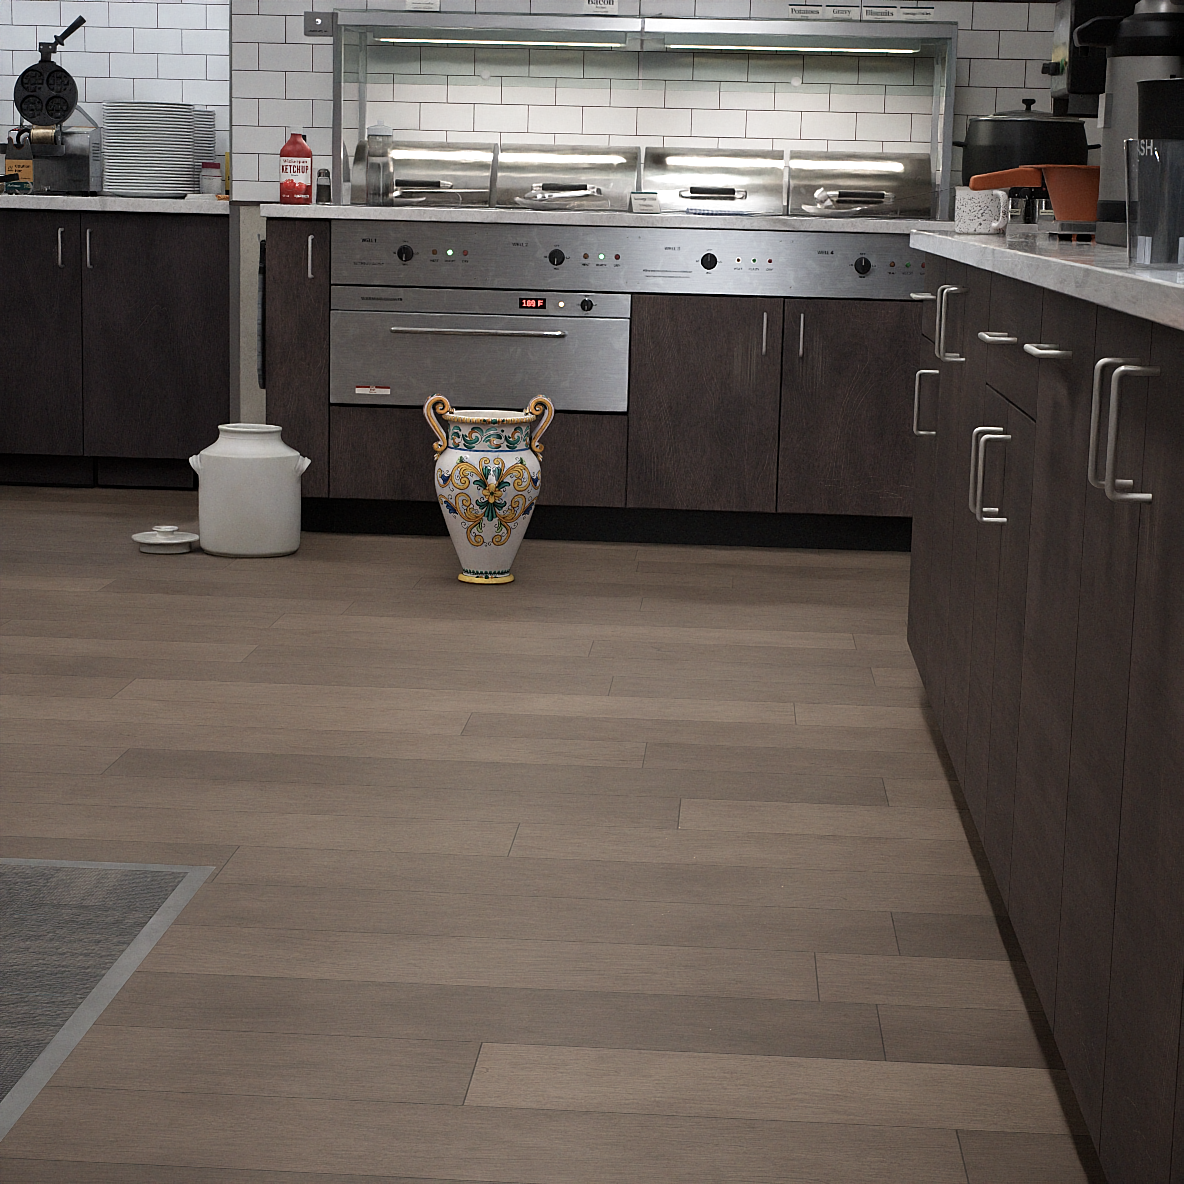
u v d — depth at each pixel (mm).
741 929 2969
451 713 4147
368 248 6051
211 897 3046
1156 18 3391
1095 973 2080
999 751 2857
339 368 6097
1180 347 1784
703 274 6009
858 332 6008
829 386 6035
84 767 3702
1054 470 2457
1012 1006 2711
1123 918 1946
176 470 7013
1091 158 6564
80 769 3689
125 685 4309
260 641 4754
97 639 4732
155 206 6788
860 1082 2466
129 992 2683
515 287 6044
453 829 3398
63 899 3022
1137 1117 1852
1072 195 3697
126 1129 2297
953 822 3506
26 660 4509
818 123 6594
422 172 6289
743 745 3962
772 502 6094
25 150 7001
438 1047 2535
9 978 2720
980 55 6536
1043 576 2513
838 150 6603
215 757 3787
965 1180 2227
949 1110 2397
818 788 3686
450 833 3376
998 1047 2579
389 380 6094
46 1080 2416
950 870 3254
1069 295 2190
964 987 2772
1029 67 6534
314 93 6667
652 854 3295
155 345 6884
